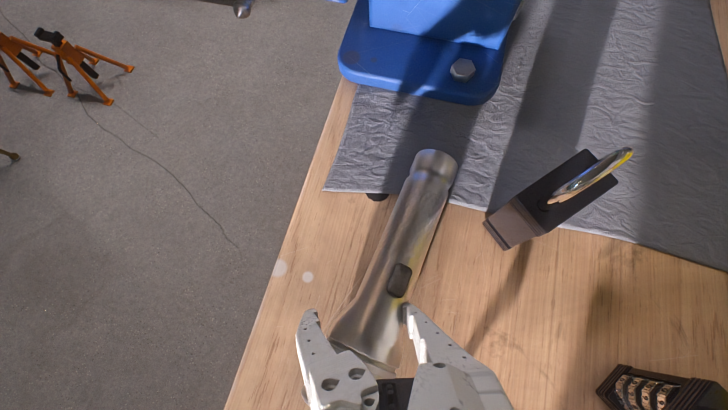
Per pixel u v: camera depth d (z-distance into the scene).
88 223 1.181
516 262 0.222
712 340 0.202
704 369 0.197
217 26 1.471
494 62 0.260
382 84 0.265
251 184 1.210
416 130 0.257
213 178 1.224
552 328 0.208
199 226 1.163
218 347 1.030
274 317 0.215
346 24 1.450
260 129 1.287
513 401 0.195
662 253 0.221
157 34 1.467
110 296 1.093
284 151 1.251
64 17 1.521
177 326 1.055
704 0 0.290
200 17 1.493
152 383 1.002
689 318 0.207
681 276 0.215
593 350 0.203
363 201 0.240
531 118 0.257
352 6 1.484
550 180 0.175
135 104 1.346
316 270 0.225
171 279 1.105
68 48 1.218
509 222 0.197
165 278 1.107
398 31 0.270
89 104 1.354
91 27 1.495
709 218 0.226
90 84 1.288
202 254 1.130
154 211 1.188
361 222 0.235
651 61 0.271
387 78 0.259
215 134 1.286
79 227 1.177
